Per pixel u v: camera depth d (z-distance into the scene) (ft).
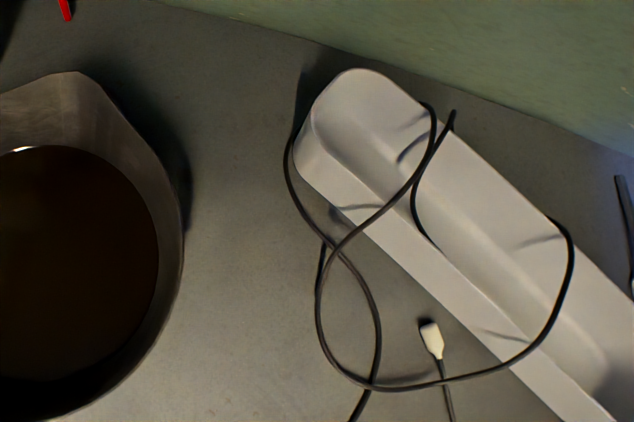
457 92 1.227
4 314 0.930
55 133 1.031
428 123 0.953
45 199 1.010
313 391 0.964
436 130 0.871
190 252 1.051
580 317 0.965
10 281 0.952
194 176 1.107
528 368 0.874
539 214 0.872
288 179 1.096
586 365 0.977
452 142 0.936
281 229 1.075
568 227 1.109
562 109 1.221
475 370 0.983
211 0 1.302
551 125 1.213
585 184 1.155
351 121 1.146
